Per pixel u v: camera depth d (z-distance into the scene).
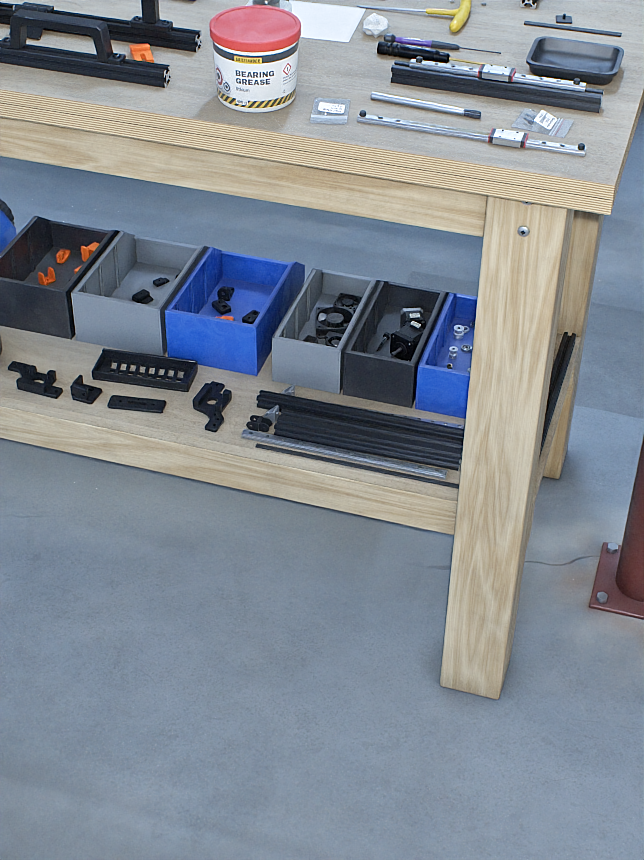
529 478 1.816
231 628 2.187
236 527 2.361
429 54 1.687
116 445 2.124
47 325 2.244
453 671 2.073
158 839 1.894
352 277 2.311
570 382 2.285
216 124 1.574
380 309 2.279
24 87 1.633
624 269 2.982
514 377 1.725
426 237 3.069
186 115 1.585
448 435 2.049
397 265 2.982
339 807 1.937
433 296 2.292
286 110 1.598
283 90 1.585
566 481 2.461
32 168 3.277
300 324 2.257
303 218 3.122
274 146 1.571
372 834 1.904
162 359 2.185
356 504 2.052
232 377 2.179
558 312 1.732
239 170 1.674
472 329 2.278
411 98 1.625
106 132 1.624
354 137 1.551
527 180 1.504
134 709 2.063
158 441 2.093
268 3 1.662
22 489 2.427
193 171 1.693
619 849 1.891
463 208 1.616
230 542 2.333
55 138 1.723
